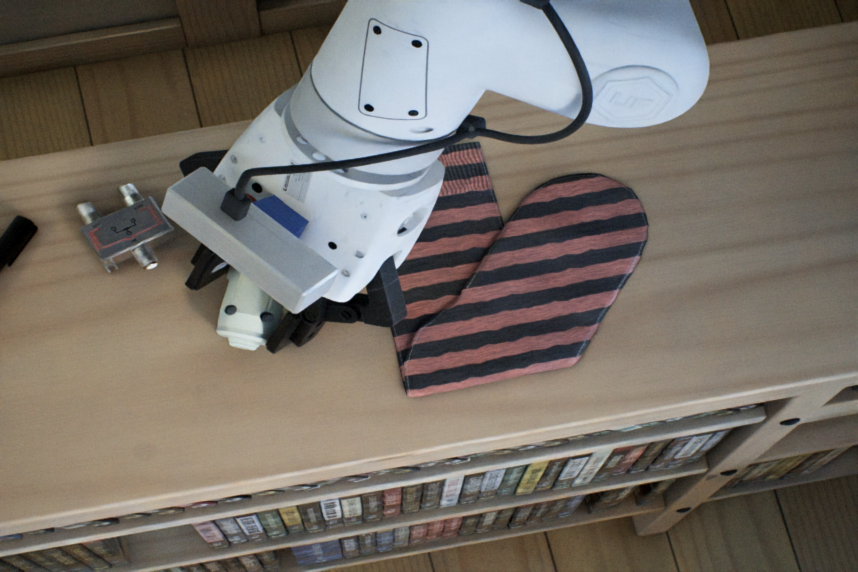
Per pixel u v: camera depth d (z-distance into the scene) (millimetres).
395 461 1048
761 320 1060
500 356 1046
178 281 1065
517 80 835
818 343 1056
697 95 847
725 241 1075
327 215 929
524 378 1048
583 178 1084
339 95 861
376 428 1039
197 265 1022
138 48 2115
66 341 1053
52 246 1071
